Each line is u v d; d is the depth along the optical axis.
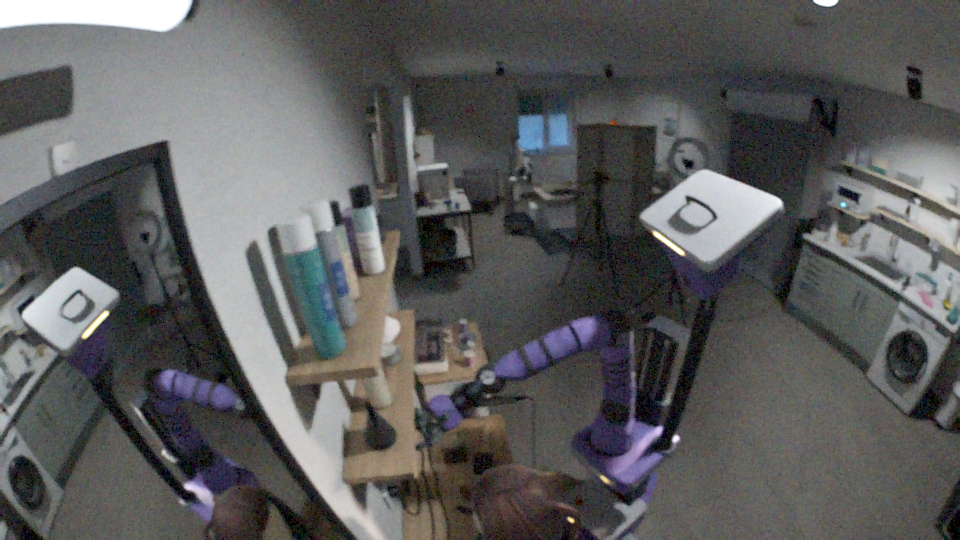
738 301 3.554
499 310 3.638
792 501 1.509
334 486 0.574
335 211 0.607
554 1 1.566
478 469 1.161
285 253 0.447
